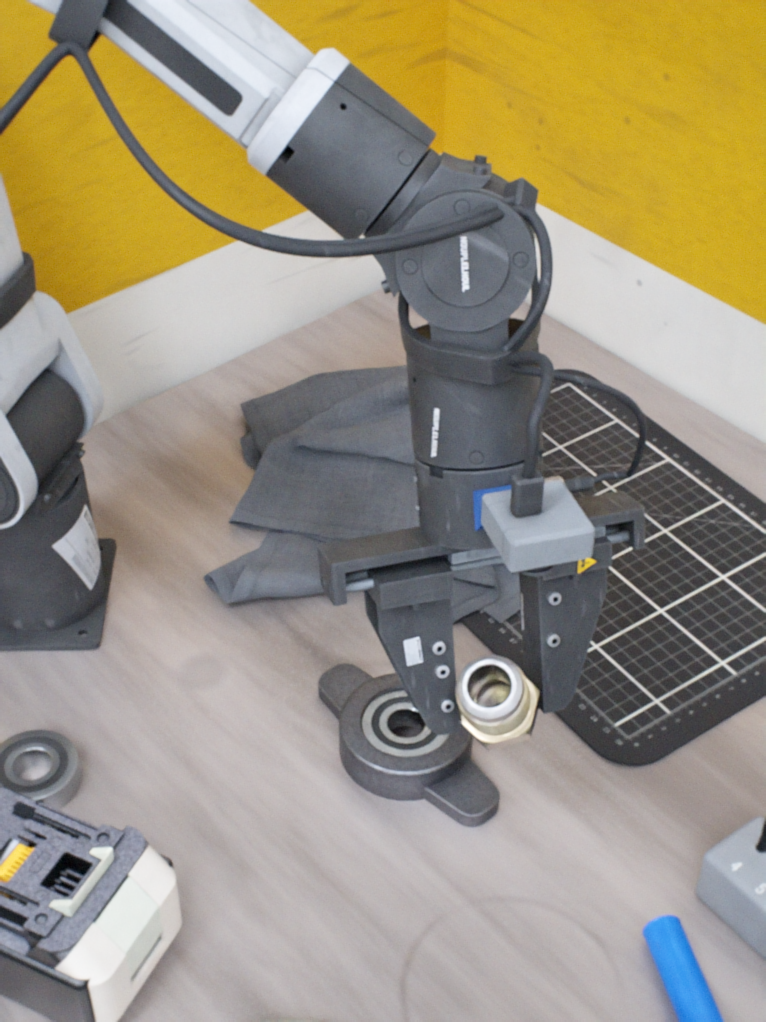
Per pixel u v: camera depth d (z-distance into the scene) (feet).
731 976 2.306
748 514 3.091
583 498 2.323
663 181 3.201
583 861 2.460
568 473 3.186
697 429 3.317
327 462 3.143
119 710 2.697
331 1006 2.263
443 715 2.285
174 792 2.561
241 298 3.502
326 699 2.690
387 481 3.069
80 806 2.538
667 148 3.153
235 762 2.610
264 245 1.833
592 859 2.463
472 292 2.014
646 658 2.787
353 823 2.514
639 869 2.449
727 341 3.263
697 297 3.273
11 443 2.489
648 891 2.418
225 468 3.207
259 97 1.974
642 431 2.162
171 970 2.307
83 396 2.685
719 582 2.940
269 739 2.649
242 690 2.734
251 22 2.012
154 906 2.225
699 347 3.335
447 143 3.687
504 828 2.508
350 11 3.280
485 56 3.450
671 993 2.239
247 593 2.865
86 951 2.132
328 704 2.691
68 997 2.162
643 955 2.331
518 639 2.821
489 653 2.807
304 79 1.963
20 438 2.531
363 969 2.310
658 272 3.330
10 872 2.219
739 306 3.192
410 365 2.129
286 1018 2.248
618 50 3.138
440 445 2.122
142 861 2.236
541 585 2.260
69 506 2.684
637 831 2.506
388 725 2.617
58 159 2.964
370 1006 2.263
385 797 2.551
